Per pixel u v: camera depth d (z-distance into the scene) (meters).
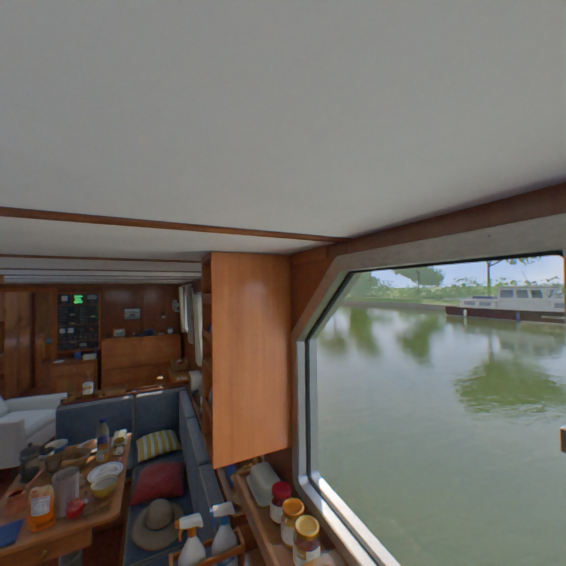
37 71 0.151
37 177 0.290
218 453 0.840
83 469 1.748
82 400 2.448
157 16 0.122
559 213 0.326
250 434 0.886
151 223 0.472
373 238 0.601
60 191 0.331
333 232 0.592
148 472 1.971
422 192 0.350
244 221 0.488
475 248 0.406
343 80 0.160
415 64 0.149
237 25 0.126
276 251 0.877
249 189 0.332
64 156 0.246
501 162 0.268
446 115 0.194
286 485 0.894
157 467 2.021
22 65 0.147
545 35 0.133
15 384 4.614
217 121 0.198
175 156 0.248
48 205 0.384
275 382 0.928
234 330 0.870
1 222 0.474
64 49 0.138
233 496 1.299
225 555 0.979
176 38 0.132
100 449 1.813
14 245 0.707
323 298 0.778
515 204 0.365
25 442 2.711
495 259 0.412
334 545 0.736
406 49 0.140
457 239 0.430
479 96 0.175
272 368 0.924
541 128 0.211
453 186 0.331
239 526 1.172
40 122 0.196
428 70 0.154
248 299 0.892
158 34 0.130
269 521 0.868
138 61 0.145
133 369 4.024
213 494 1.325
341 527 0.737
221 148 0.235
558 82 0.164
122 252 0.858
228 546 1.001
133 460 2.310
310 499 0.839
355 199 0.374
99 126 0.202
